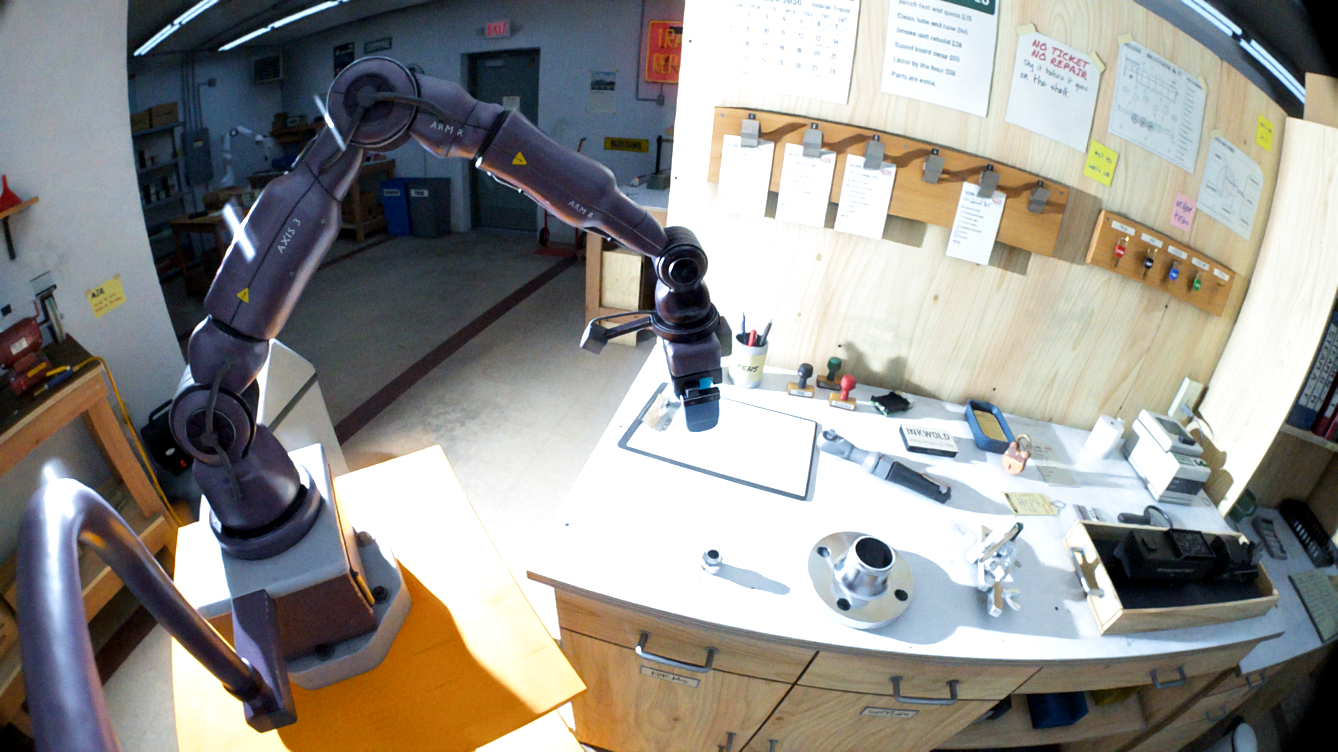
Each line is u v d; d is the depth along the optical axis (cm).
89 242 99.2
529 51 426.0
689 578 56.5
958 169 74.0
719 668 60.9
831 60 73.3
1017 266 79.9
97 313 108.8
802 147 80.9
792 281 96.0
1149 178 60.4
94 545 11.7
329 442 148.3
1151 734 52.9
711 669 61.7
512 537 166.9
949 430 87.7
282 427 119.8
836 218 85.5
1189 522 58.5
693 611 52.3
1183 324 69.2
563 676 45.9
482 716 40.3
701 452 77.8
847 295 94.0
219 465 31.2
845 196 82.9
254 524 33.8
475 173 516.9
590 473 72.3
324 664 37.7
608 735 89.4
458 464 198.0
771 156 83.3
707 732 75.3
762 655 56.6
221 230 290.3
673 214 96.0
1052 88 61.4
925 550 60.5
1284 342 44.3
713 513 66.7
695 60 79.9
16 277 68.0
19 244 66.8
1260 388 51.8
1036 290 80.5
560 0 381.2
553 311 344.9
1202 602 39.7
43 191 72.2
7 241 60.4
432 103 29.4
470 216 536.1
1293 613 36.3
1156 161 58.1
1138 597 44.7
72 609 5.7
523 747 100.0
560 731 105.6
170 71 318.3
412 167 508.3
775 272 96.1
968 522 65.1
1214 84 42.9
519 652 47.9
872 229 84.3
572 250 478.9
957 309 88.1
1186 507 62.5
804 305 97.6
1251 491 74.3
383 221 519.7
